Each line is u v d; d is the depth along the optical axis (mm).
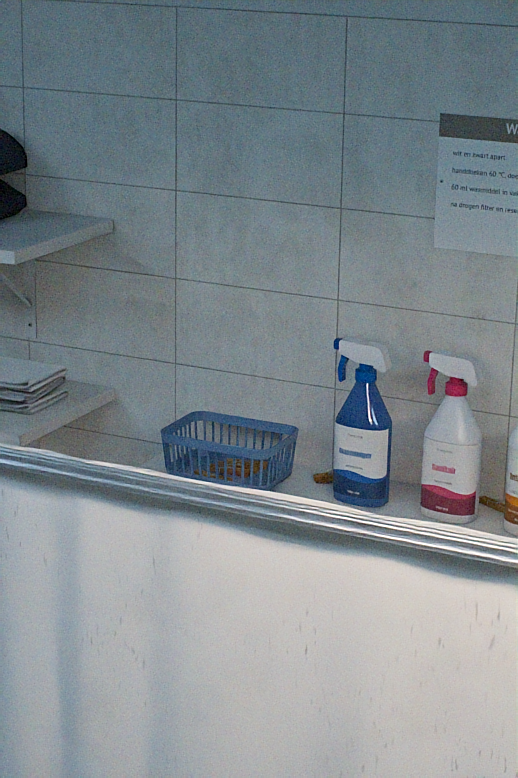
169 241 2785
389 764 1971
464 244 2553
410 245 2597
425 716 1940
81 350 2922
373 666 1943
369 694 1956
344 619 1949
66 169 2836
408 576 1896
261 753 2058
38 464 2048
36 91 2821
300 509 1901
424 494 2552
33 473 2093
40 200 2876
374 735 1968
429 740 1948
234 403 2814
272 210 2686
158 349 2851
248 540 1979
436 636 1907
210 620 2028
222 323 2782
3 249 2572
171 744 2108
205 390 2832
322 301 2690
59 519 2095
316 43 2575
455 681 1912
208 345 2806
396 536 1860
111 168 2796
